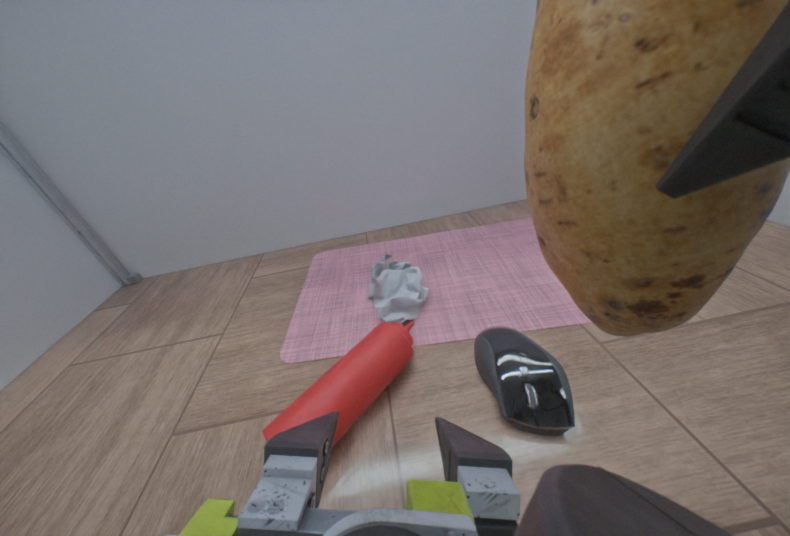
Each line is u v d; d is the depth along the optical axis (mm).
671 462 211
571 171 61
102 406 345
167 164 512
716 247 55
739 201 50
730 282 344
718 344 281
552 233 76
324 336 380
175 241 593
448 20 449
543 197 72
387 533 88
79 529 239
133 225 564
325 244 619
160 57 430
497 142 564
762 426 220
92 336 474
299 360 353
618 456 219
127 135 480
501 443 240
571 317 338
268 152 522
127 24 406
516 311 361
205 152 509
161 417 318
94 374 395
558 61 59
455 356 321
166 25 412
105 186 519
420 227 611
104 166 501
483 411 265
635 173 53
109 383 376
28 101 439
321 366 341
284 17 423
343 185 572
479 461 126
